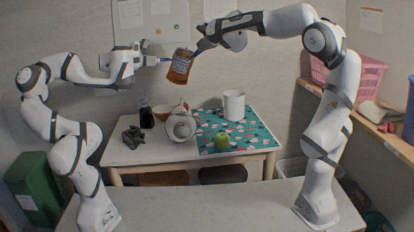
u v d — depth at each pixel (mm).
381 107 1000
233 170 1500
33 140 1587
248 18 764
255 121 1434
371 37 1289
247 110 1589
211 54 1535
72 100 1518
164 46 1472
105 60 893
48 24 1272
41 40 1305
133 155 1139
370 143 1431
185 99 1637
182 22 1416
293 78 1678
